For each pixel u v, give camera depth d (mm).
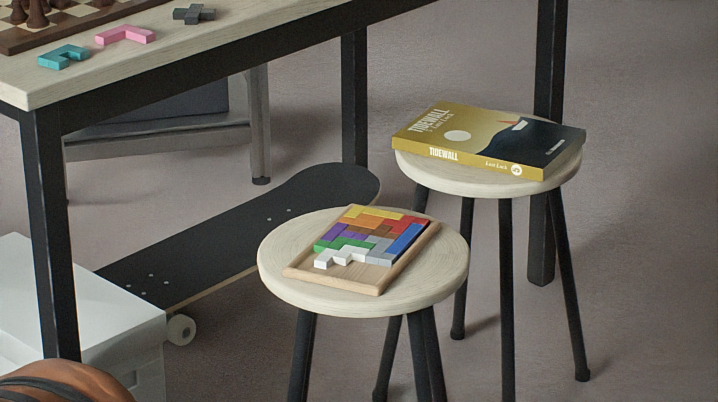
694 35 4452
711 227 3445
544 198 3139
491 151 2626
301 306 2274
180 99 3587
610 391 2890
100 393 2100
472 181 2579
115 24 2377
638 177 3664
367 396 2884
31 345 2503
